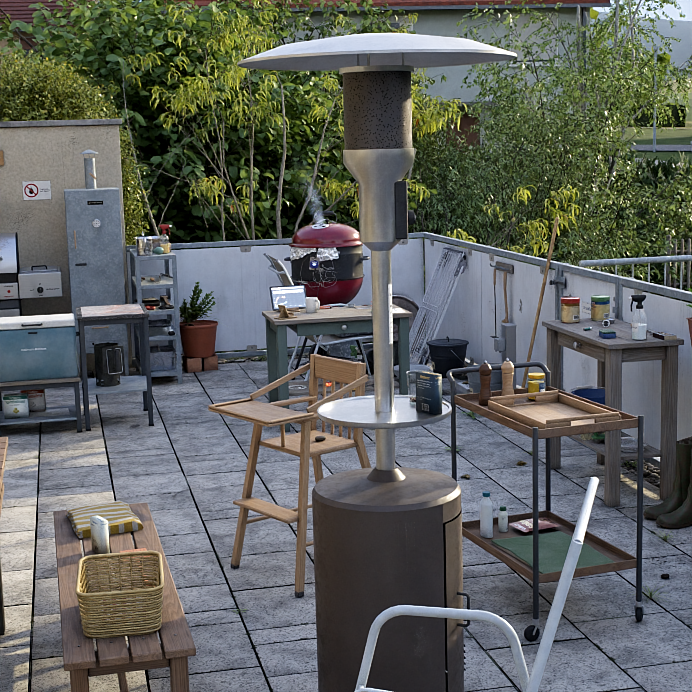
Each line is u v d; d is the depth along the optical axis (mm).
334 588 3776
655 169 31665
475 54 3830
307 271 9627
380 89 3593
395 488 3783
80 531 4498
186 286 10526
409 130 3668
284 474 7021
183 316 10115
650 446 6437
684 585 5135
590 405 4834
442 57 3938
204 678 4372
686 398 6465
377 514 3667
